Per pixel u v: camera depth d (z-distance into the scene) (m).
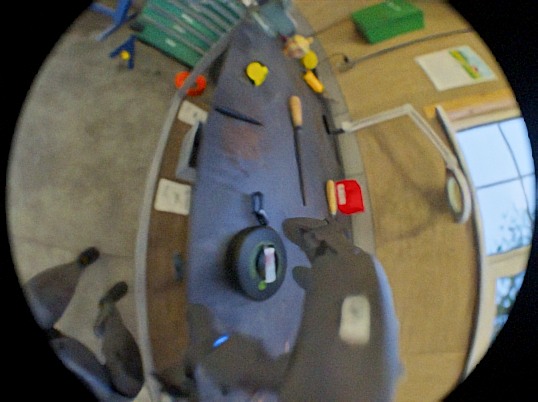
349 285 0.054
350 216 0.721
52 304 0.109
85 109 0.548
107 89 0.647
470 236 0.372
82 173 0.553
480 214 0.339
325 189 0.510
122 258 0.666
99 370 0.105
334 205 0.482
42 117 0.334
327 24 1.064
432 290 0.428
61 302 0.134
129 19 0.655
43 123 0.345
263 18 0.399
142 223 0.649
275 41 0.494
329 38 1.061
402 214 0.589
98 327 0.283
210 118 0.215
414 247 0.526
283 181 0.329
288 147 0.373
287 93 0.442
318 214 0.432
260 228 0.218
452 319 0.328
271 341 0.220
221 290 0.181
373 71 0.769
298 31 1.175
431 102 0.536
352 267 0.063
